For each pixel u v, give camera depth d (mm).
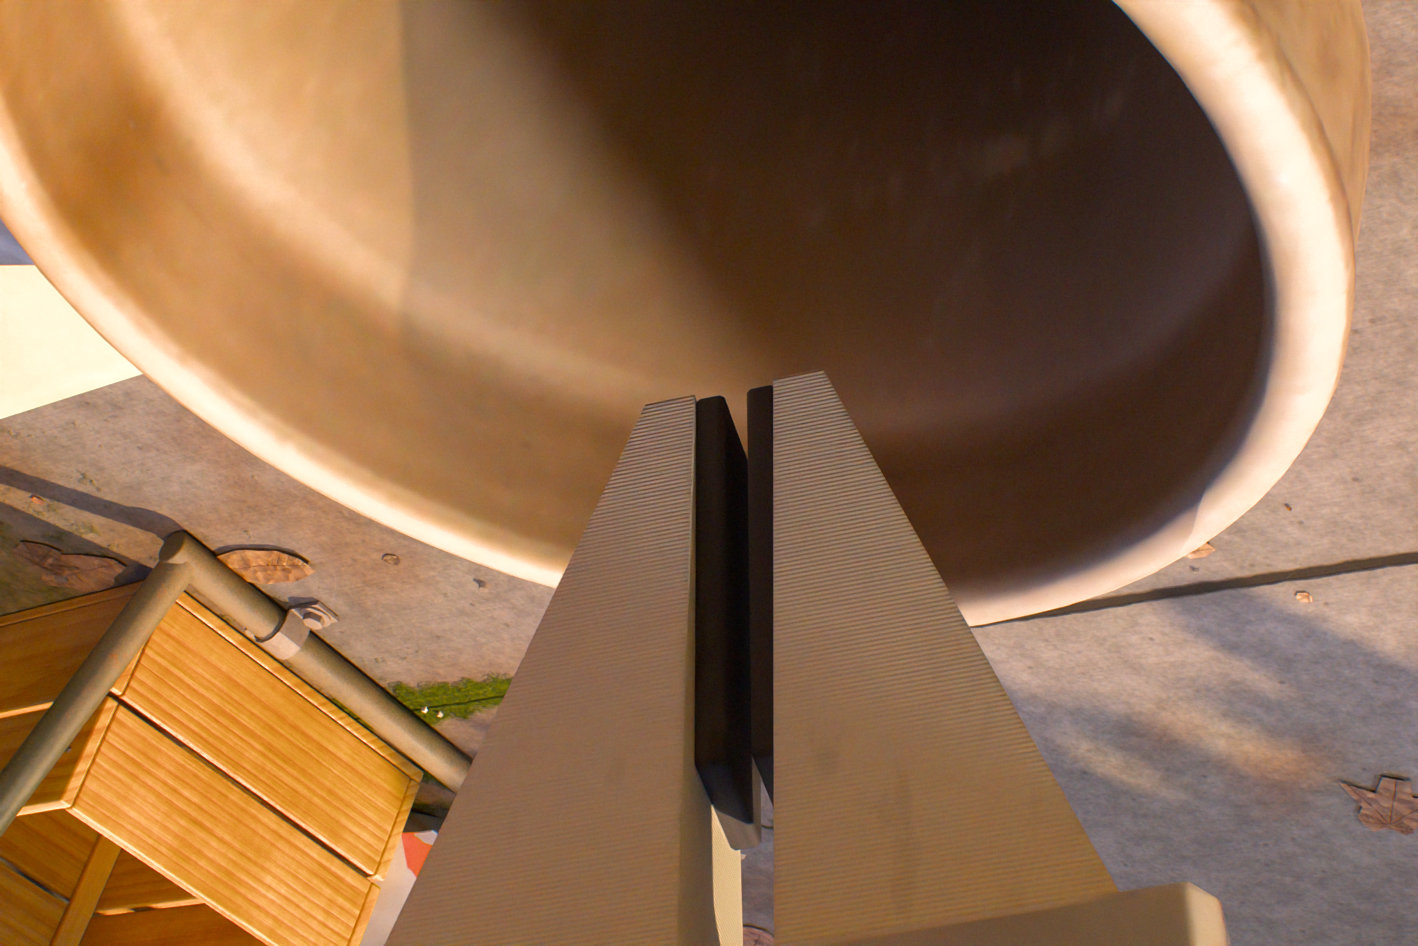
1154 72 244
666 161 274
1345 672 1787
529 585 1995
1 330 454
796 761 161
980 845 153
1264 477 219
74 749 2069
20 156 232
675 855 159
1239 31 182
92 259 242
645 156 274
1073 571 238
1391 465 1592
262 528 2037
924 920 150
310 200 260
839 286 266
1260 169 190
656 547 178
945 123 268
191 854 2116
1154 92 244
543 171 271
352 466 259
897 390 260
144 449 1988
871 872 154
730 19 280
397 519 261
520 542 261
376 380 262
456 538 261
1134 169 244
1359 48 202
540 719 170
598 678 171
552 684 172
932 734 160
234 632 2182
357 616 2111
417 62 266
